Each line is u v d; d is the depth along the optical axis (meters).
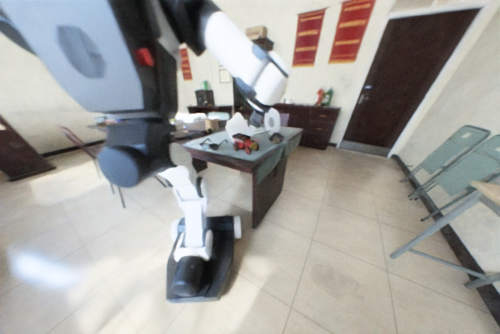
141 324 0.740
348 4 1.909
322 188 1.827
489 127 1.116
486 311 0.751
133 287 0.891
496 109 1.102
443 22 1.605
